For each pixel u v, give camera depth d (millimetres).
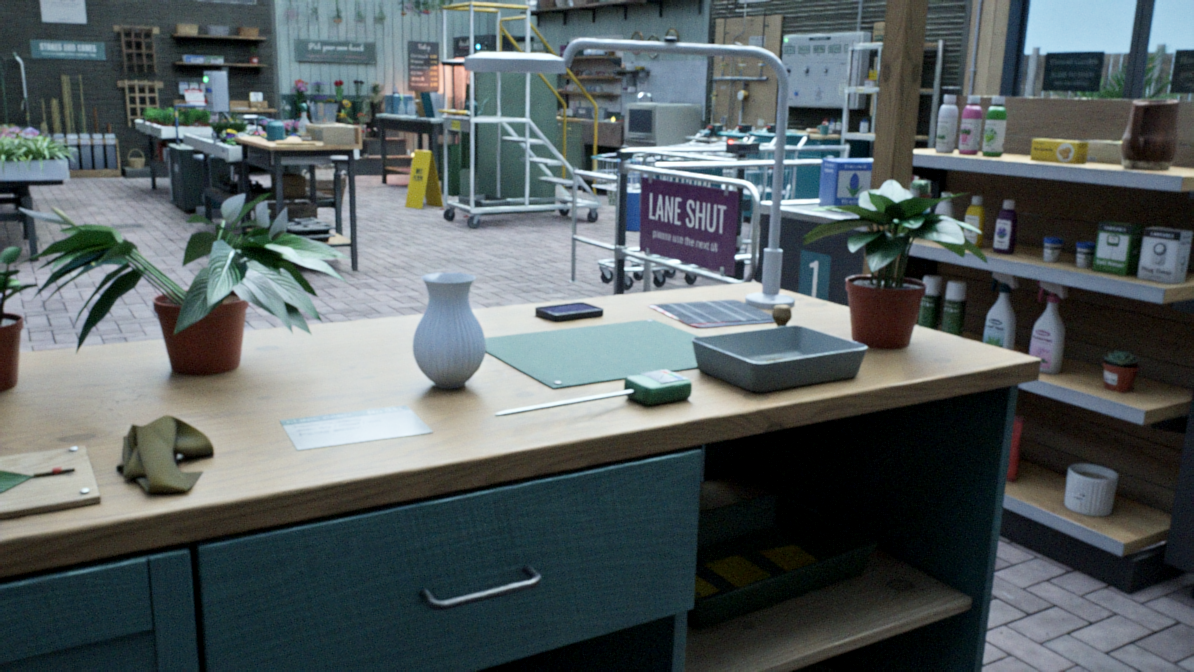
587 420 1187
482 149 10275
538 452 1098
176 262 7368
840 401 1318
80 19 13067
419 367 1293
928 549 1695
